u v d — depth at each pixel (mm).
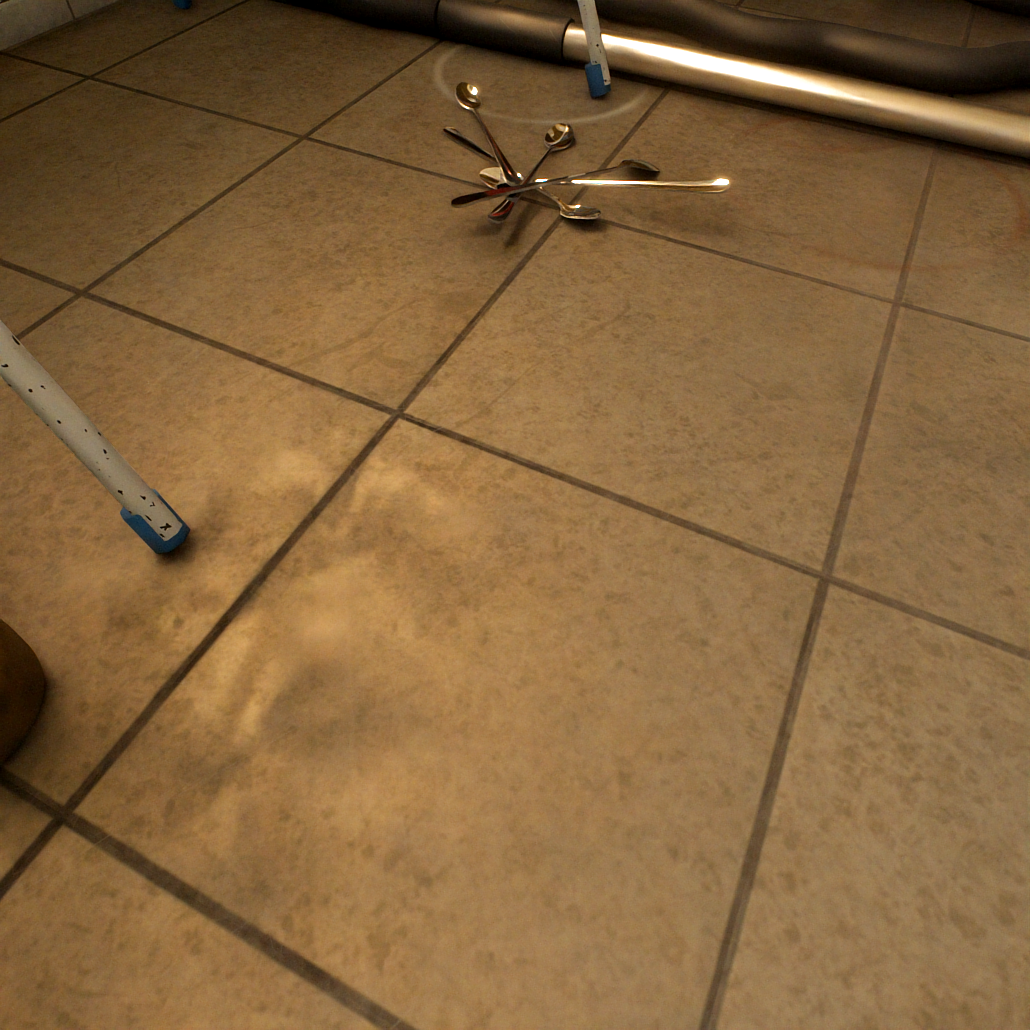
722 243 536
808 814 289
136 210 548
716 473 398
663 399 433
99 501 378
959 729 312
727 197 576
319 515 375
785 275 513
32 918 261
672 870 275
